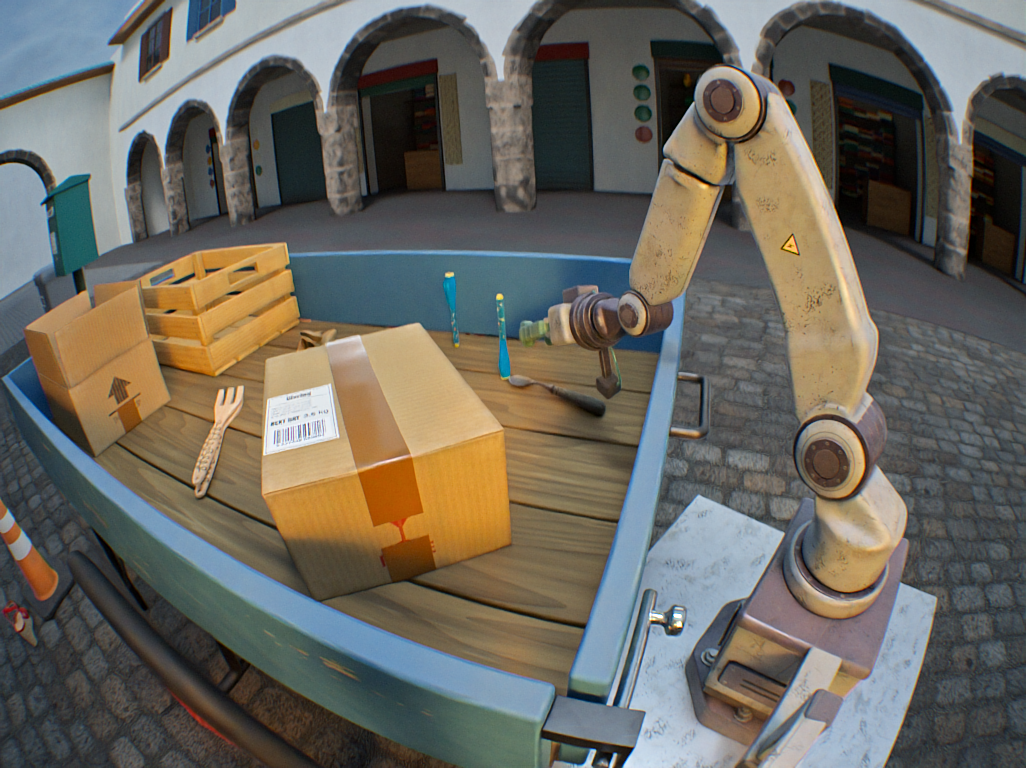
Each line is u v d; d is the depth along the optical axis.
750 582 0.622
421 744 0.279
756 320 2.605
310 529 0.405
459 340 0.998
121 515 0.323
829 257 0.296
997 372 1.811
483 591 0.457
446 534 0.468
